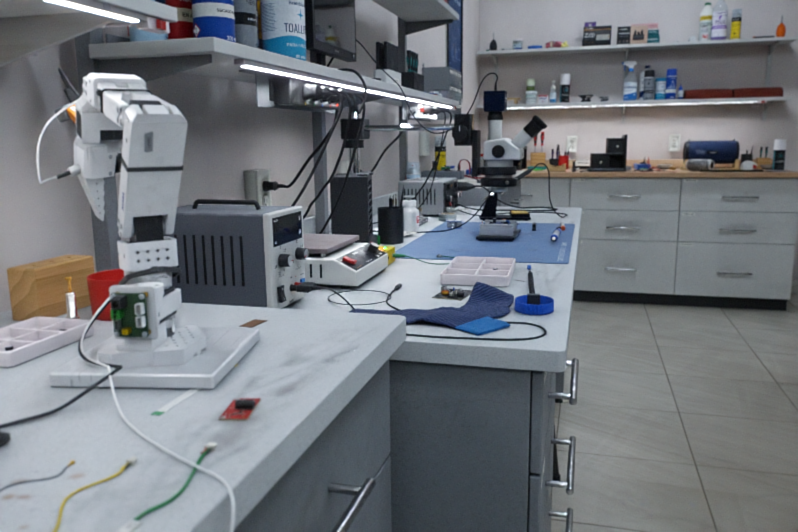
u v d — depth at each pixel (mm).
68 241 1087
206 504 436
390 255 1534
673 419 2638
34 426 560
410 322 1032
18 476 476
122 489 456
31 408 598
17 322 886
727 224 4178
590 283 4462
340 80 1460
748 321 3999
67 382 644
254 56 1072
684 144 4533
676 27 4589
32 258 1017
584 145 4883
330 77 1390
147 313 645
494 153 1796
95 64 1031
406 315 1070
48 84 1035
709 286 4270
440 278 1313
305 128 1975
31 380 668
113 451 512
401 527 1022
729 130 4616
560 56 4818
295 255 1150
